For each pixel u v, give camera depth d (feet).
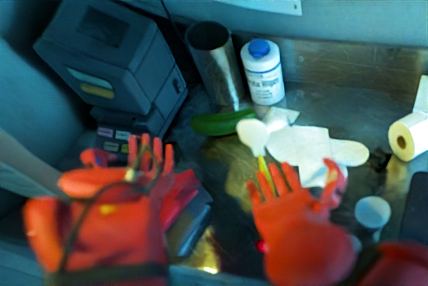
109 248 0.963
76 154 2.311
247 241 1.953
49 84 2.287
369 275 0.767
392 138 2.141
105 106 2.155
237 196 2.104
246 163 2.226
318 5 2.154
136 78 2.037
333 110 2.434
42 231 0.879
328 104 2.466
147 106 2.140
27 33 2.249
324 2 2.135
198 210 1.973
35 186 1.856
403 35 2.202
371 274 0.766
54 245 0.879
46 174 1.841
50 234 0.881
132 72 2.012
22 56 2.209
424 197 1.982
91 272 0.890
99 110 2.208
